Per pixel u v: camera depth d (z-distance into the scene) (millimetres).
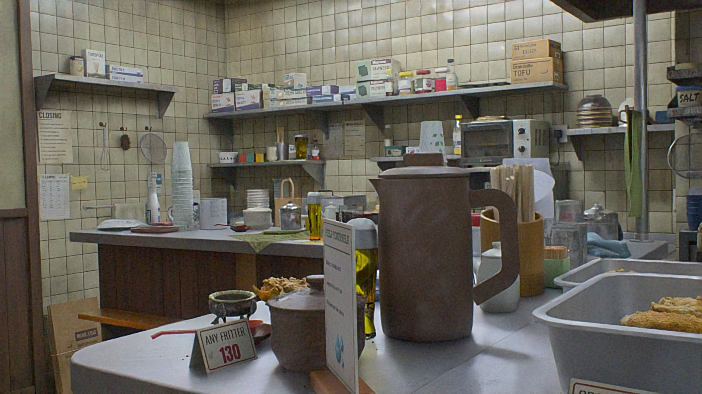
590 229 1638
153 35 4163
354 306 571
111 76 3785
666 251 1796
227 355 735
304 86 4171
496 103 3603
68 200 3680
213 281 2377
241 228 2386
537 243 1090
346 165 4164
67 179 3675
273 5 4430
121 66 3846
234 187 4692
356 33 4079
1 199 3378
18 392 3439
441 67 3774
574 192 3395
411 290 814
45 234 3573
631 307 796
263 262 2242
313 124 4291
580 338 567
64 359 3543
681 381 530
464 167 3610
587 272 1136
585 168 3359
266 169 4530
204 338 722
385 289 842
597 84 3308
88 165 3787
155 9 4176
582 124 3174
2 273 3382
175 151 2511
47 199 3578
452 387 647
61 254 3651
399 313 824
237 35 4621
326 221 654
